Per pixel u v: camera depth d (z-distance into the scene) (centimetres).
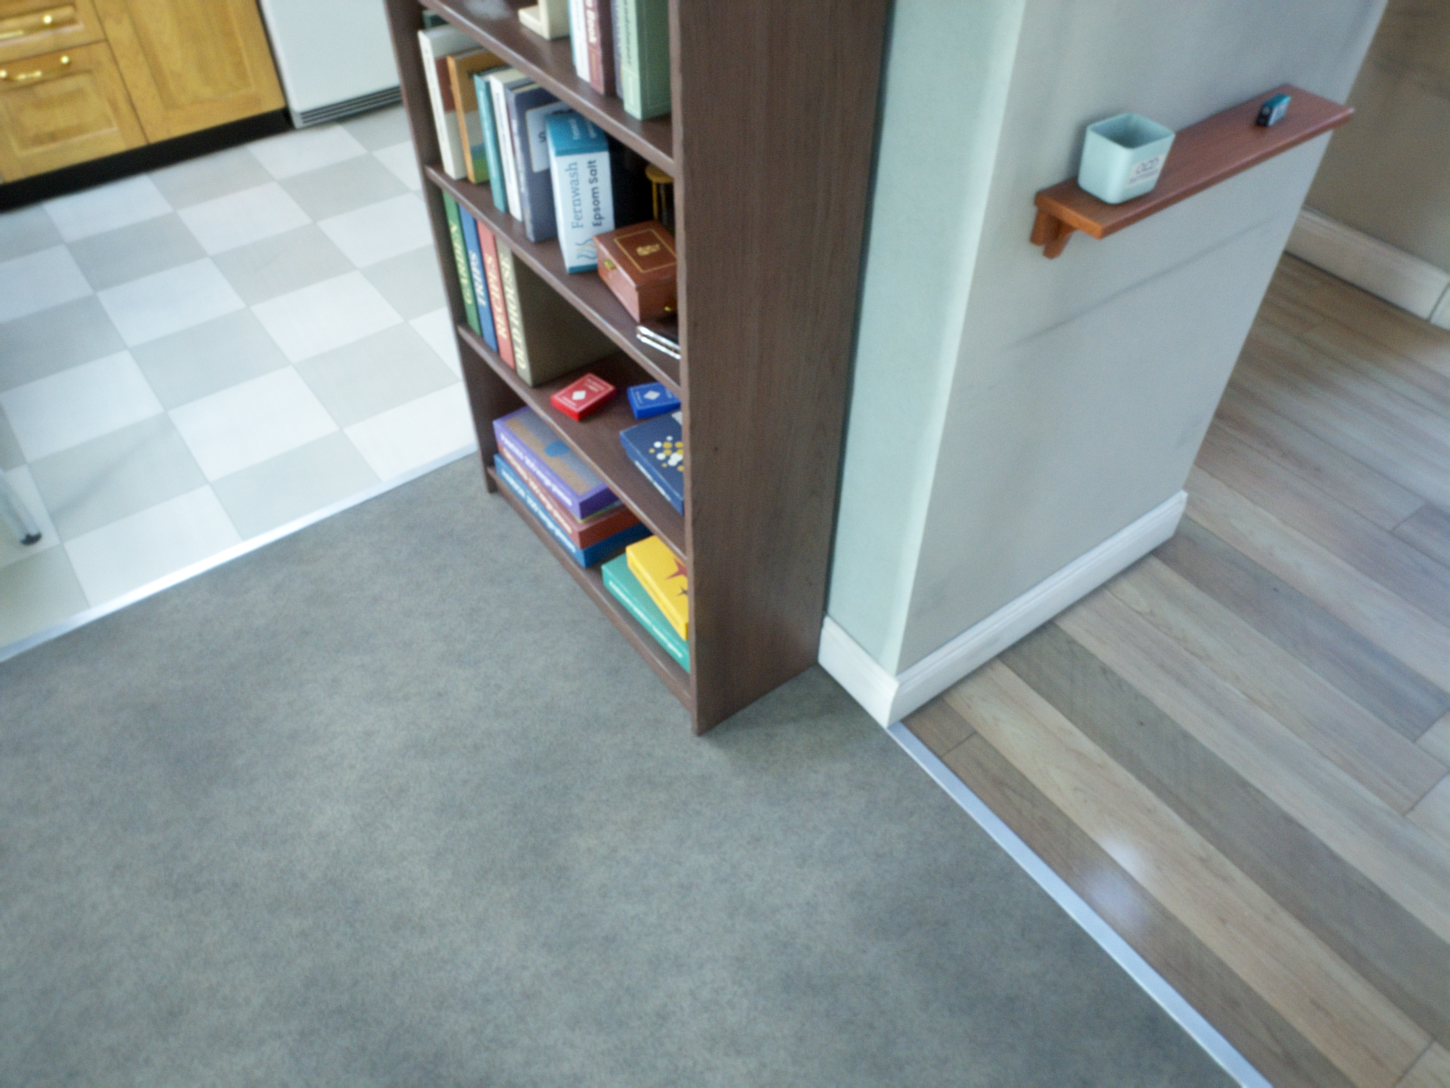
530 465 210.8
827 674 202.0
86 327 278.6
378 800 183.8
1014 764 188.8
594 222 153.2
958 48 116.1
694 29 106.0
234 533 227.5
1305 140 138.6
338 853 177.0
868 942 166.8
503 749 190.8
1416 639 208.0
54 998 160.8
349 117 361.6
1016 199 125.5
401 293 289.5
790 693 199.2
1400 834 179.5
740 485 155.4
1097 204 124.8
